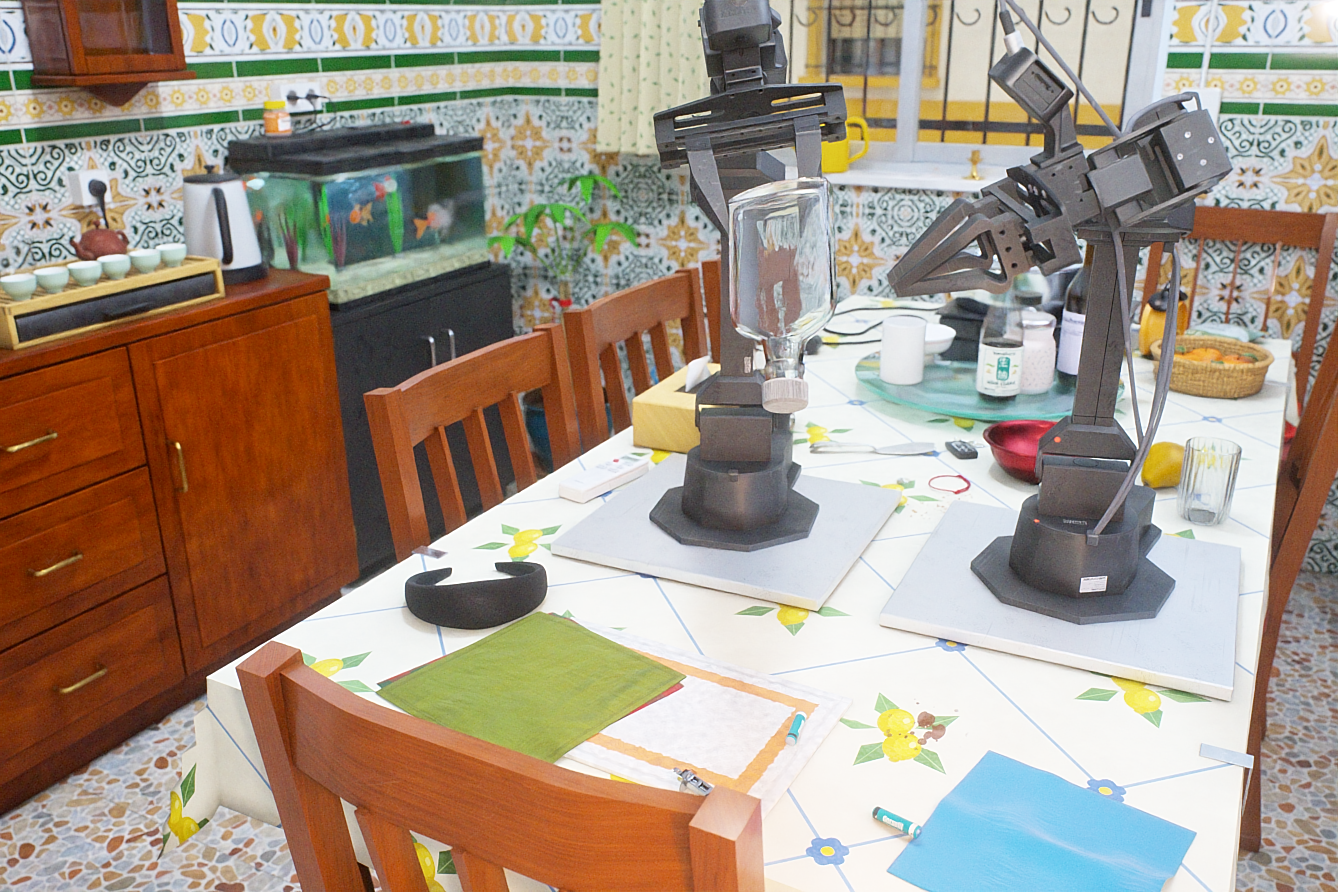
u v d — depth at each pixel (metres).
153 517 2.237
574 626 1.221
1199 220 2.826
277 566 2.545
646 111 3.280
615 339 1.959
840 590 1.307
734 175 1.183
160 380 2.196
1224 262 2.865
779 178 1.200
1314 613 2.782
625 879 0.707
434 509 3.128
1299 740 2.296
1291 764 2.222
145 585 2.247
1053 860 0.879
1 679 2.010
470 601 1.215
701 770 0.989
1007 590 1.249
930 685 1.119
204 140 2.707
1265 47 2.681
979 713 1.074
